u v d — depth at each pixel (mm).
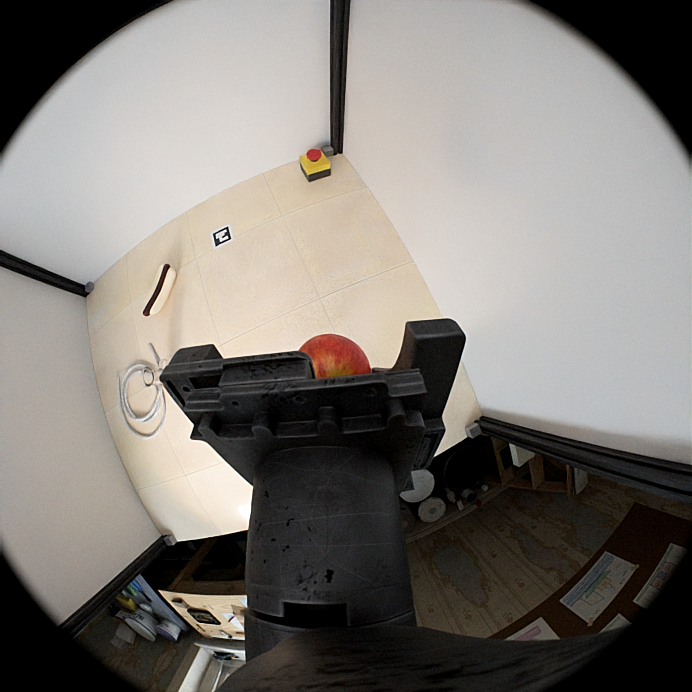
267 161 549
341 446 76
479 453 1236
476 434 516
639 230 84
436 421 110
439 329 81
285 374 72
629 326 133
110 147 225
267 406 69
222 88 263
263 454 78
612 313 152
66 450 308
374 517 61
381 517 62
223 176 525
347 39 211
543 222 198
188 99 246
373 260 570
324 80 336
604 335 171
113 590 185
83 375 463
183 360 81
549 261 217
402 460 87
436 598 695
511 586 552
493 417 497
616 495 554
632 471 120
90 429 425
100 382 515
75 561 152
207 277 553
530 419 361
